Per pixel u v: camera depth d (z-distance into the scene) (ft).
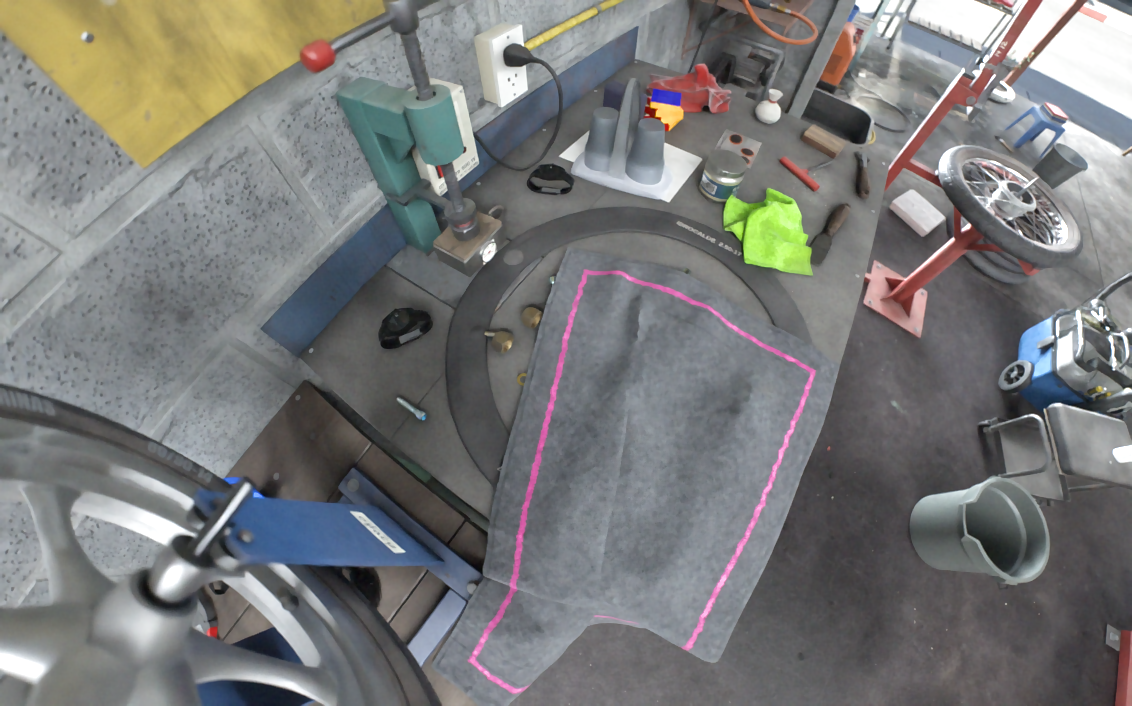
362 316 1.939
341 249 1.768
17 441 0.593
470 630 1.435
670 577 1.324
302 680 0.764
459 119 1.618
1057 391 3.806
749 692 3.238
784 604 3.596
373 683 0.845
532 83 2.258
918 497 3.977
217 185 1.120
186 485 0.989
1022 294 5.268
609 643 3.524
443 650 1.420
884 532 3.837
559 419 1.684
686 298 1.901
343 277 1.873
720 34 3.482
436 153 1.269
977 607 3.377
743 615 3.579
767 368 1.746
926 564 3.640
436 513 1.686
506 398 1.742
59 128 0.674
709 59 4.741
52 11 0.512
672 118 2.495
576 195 2.261
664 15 3.048
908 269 5.466
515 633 1.398
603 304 1.885
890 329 4.987
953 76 8.836
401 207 1.778
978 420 4.348
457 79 1.769
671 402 1.703
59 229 0.779
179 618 0.536
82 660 0.413
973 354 4.785
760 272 1.995
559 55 2.286
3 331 0.748
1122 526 3.573
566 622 1.453
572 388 1.741
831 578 3.673
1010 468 3.752
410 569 1.578
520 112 2.313
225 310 1.388
